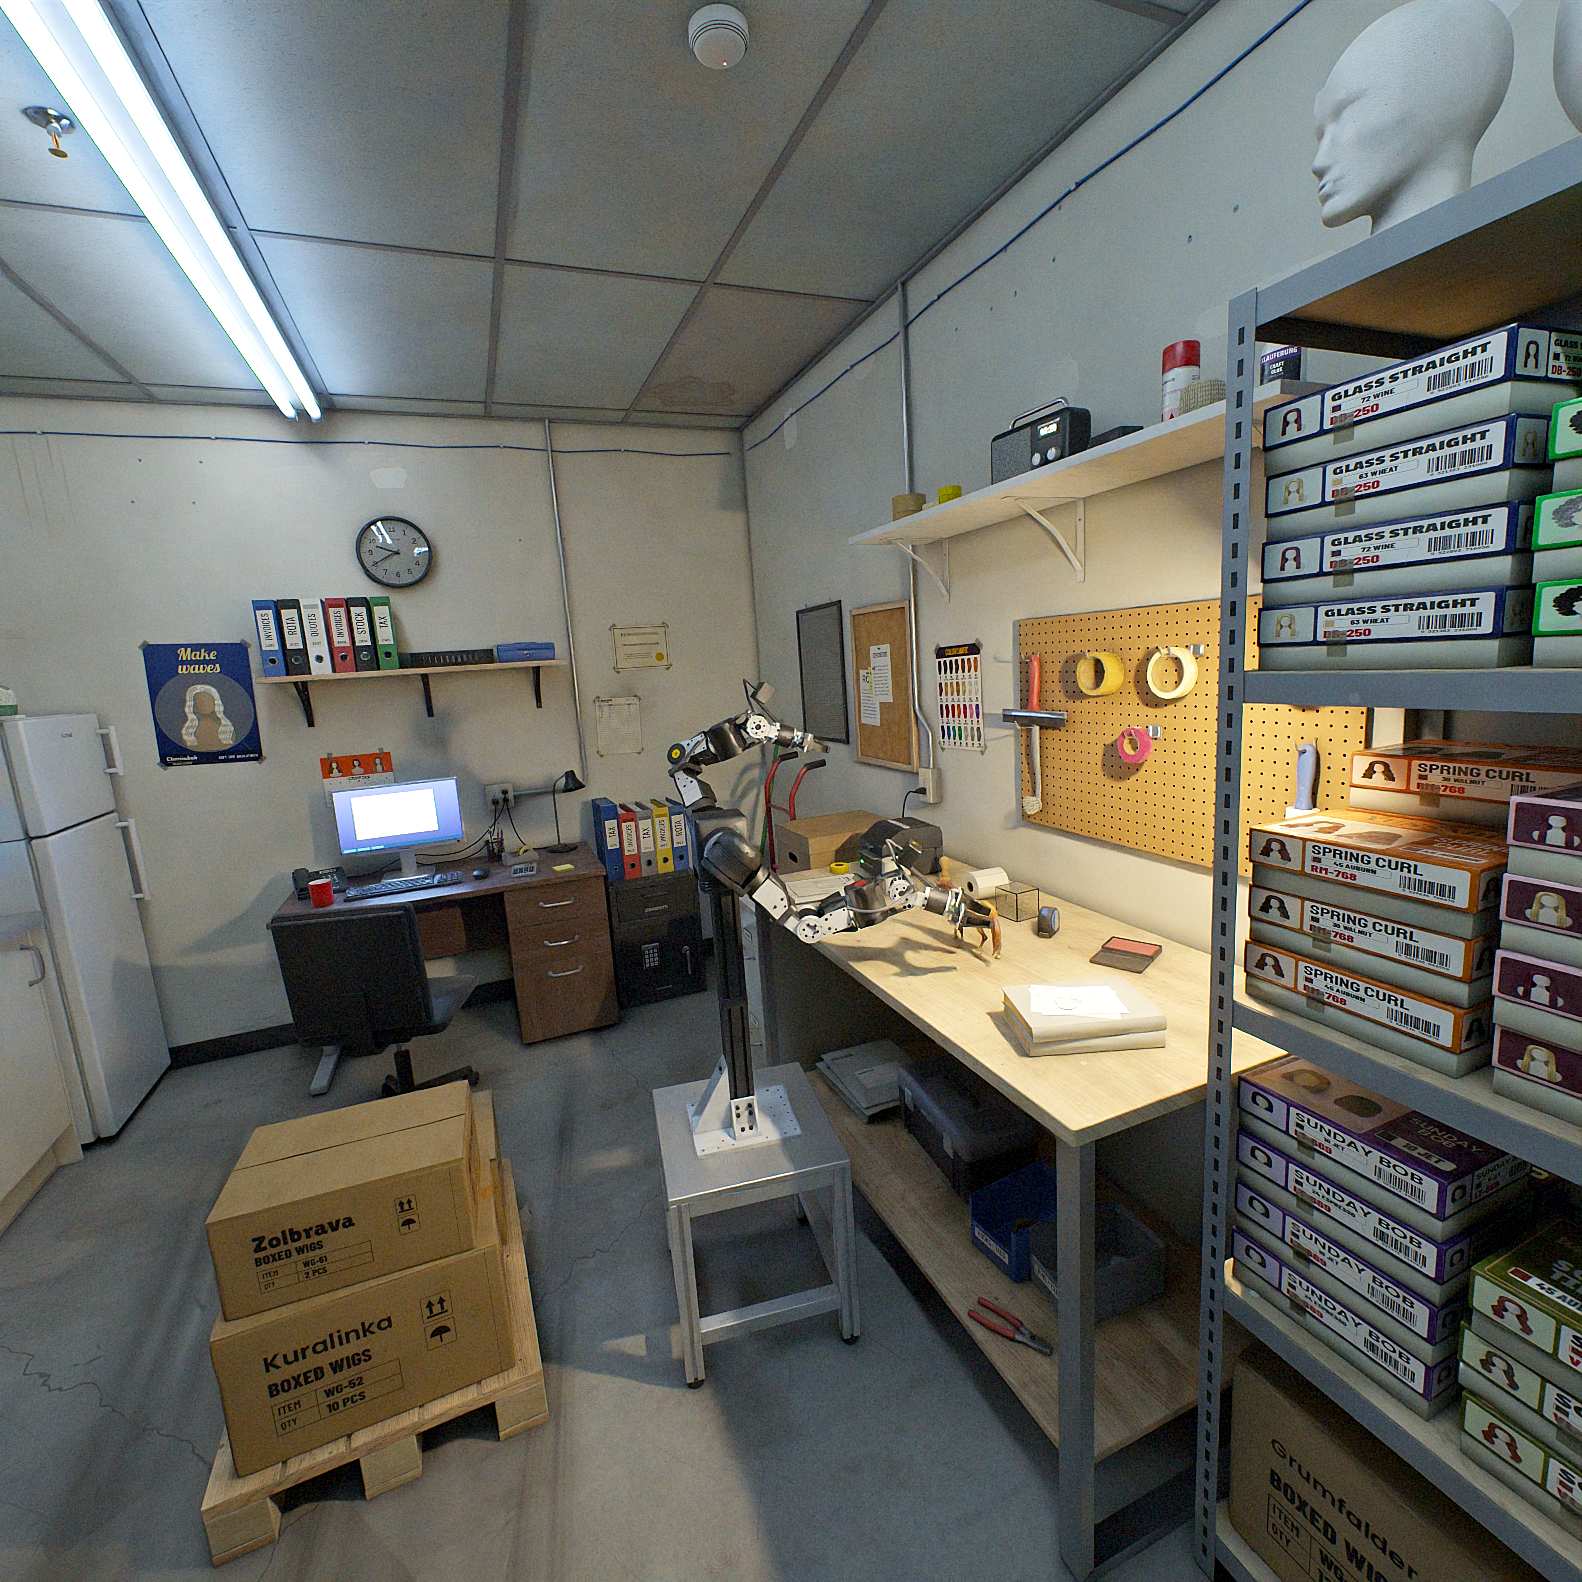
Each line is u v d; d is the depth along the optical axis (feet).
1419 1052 3.029
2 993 7.851
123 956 9.823
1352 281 2.821
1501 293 3.263
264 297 7.403
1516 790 3.195
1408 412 2.802
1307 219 4.354
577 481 11.915
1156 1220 6.002
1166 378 4.777
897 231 7.037
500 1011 12.057
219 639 10.448
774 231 6.901
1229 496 3.357
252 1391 4.684
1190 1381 4.698
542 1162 8.263
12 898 8.442
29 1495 5.130
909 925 6.490
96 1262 7.227
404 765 11.509
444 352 8.846
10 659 9.658
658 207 6.378
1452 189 2.897
